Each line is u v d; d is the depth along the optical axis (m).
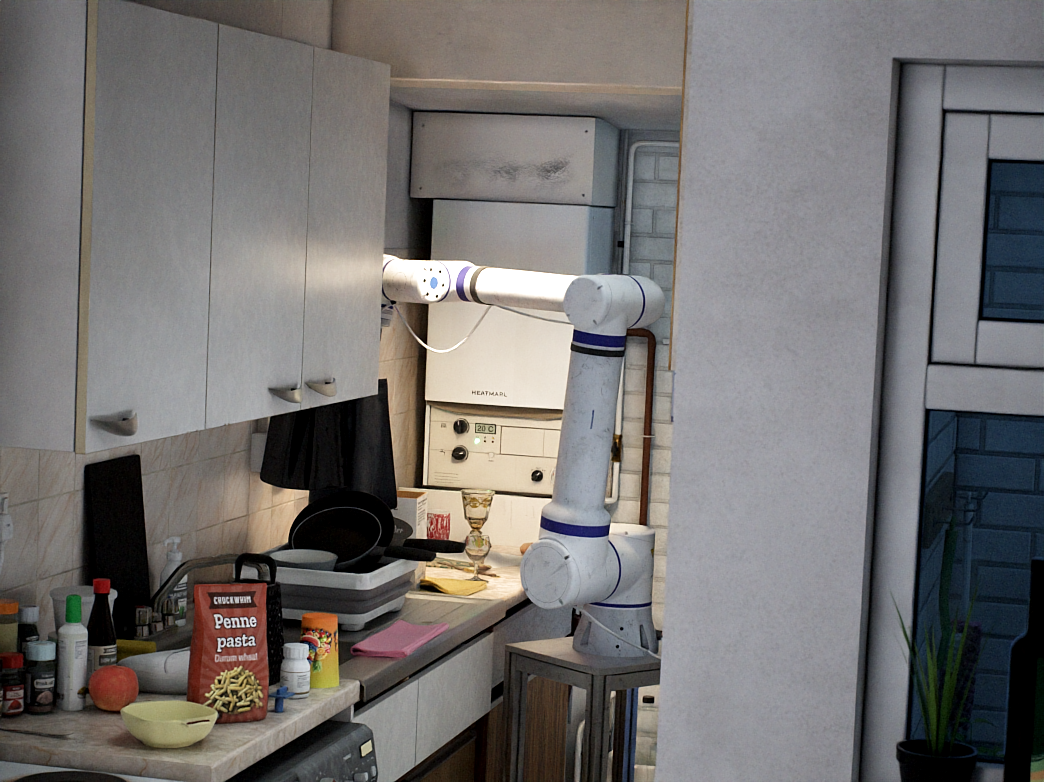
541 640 5.387
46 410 3.692
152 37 3.830
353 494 5.165
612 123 6.307
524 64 5.335
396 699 4.524
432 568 5.737
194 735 3.655
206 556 4.571
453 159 6.257
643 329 6.441
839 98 2.778
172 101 3.927
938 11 2.741
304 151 4.570
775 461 2.828
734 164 2.816
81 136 3.644
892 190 2.861
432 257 6.278
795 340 2.811
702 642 2.867
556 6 5.306
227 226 4.203
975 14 2.730
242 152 4.251
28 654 3.843
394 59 5.415
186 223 4.019
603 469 5.090
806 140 2.791
